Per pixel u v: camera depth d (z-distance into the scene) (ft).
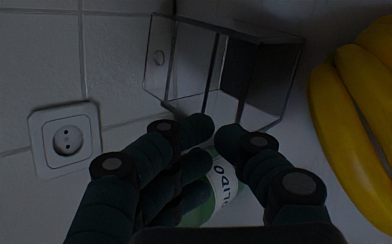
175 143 0.381
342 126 0.555
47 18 0.860
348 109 0.569
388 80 0.502
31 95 0.839
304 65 0.891
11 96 0.788
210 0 1.148
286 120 0.956
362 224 0.779
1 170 0.772
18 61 0.798
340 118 0.561
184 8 1.262
